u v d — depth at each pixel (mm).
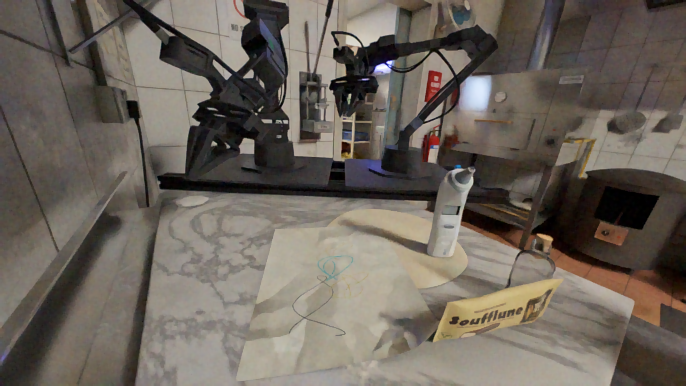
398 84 2362
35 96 302
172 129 1260
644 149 1975
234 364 218
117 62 827
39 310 188
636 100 1973
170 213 507
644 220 1957
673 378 255
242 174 660
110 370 234
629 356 276
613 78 2058
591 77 1686
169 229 443
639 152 1999
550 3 2082
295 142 1684
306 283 323
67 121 377
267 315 270
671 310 1496
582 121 1898
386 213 561
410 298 305
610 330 275
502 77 2019
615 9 1995
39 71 322
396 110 2451
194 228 451
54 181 312
